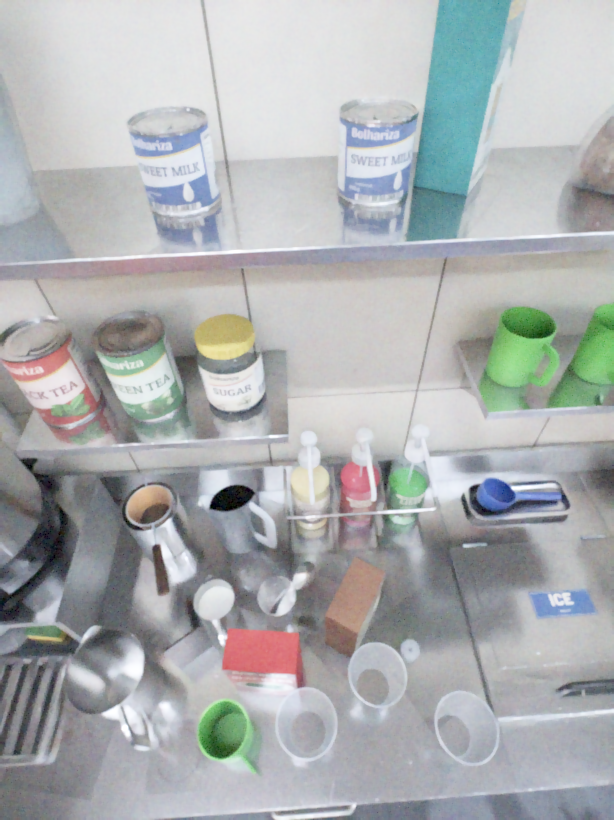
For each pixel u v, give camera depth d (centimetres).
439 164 46.7
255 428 67.7
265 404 70.9
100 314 72.2
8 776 75.2
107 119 52.4
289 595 90.6
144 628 90.2
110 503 100.1
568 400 69.9
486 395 71.0
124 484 104.9
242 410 69.3
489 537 101.1
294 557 99.2
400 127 41.4
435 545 100.2
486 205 46.2
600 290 74.1
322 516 95.2
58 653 85.3
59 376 62.6
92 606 89.0
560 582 92.0
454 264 69.1
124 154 55.3
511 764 74.7
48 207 48.4
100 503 95.2
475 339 80.5
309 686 82.9
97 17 45.7
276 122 53.6
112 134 53.6
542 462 107.8
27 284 67.5
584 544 97.4
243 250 41.5
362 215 45.4
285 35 47.6
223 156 56.2
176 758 76.3
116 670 84.2
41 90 50.0
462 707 80.1
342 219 44.9
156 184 44.0
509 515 102.3
